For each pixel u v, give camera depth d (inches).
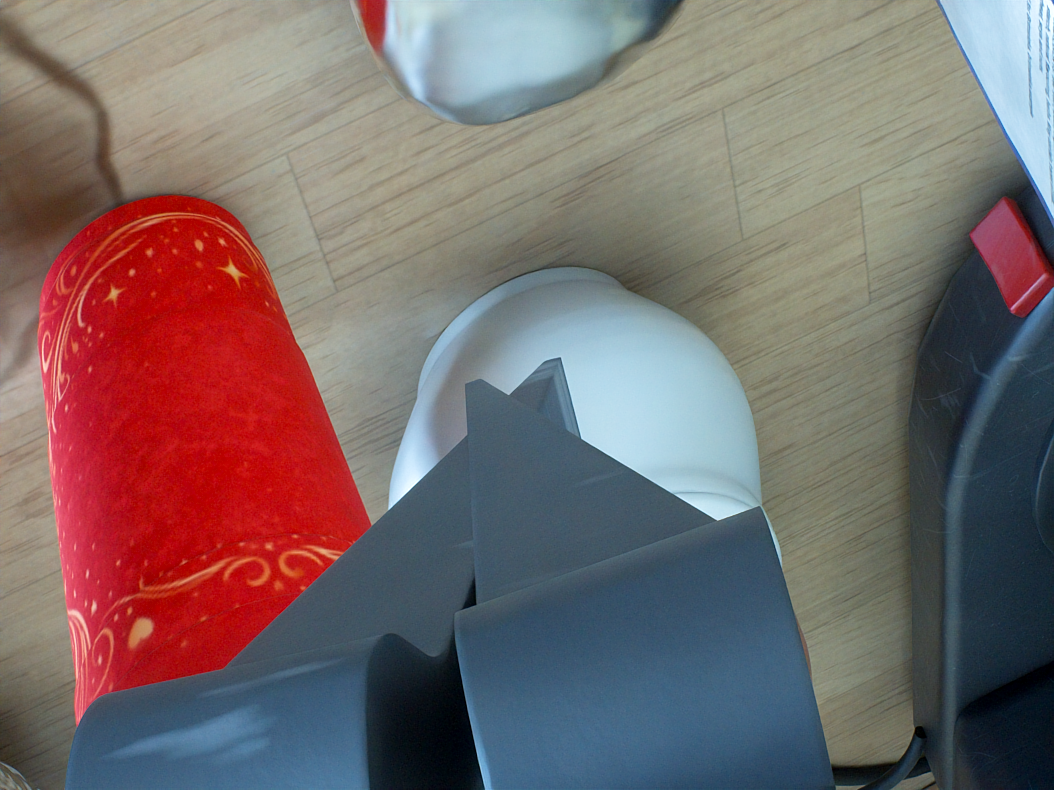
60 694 22.03
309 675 5.07
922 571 24.65
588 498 6.31
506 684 4.90
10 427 19.15
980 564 23.60
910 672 27.91
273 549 15.69
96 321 17.18
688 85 19.20
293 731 4.99
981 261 21.59
